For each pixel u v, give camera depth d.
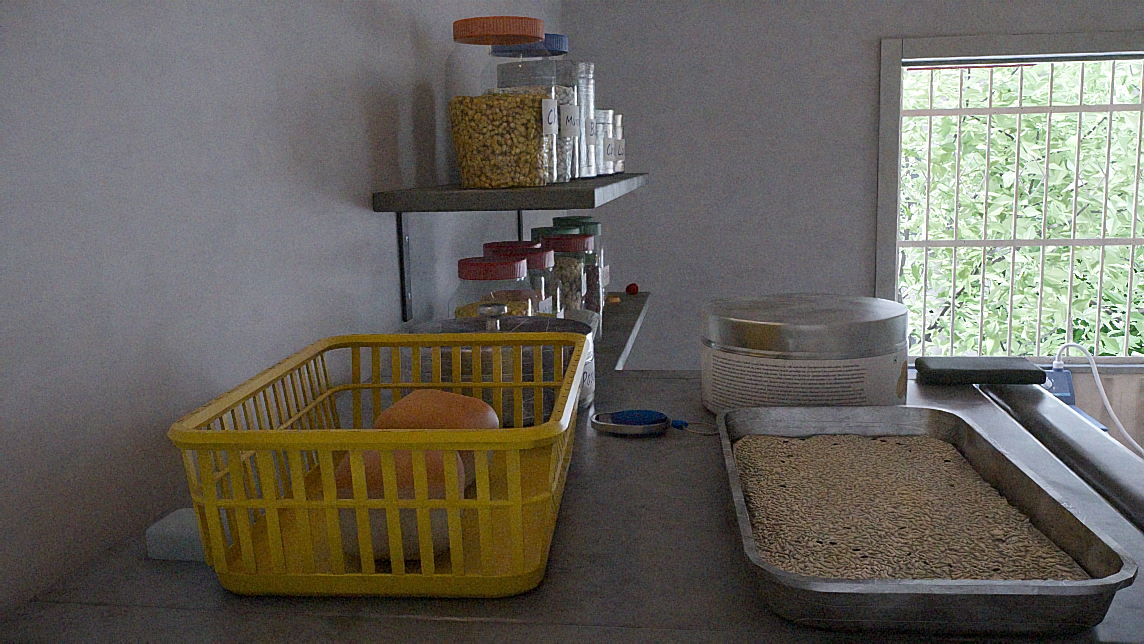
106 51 0.616
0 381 0.524
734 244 2.525
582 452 0.724
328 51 0.975
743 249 2.524
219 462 0.522
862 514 0.542
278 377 0.608
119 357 0.630
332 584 0.485
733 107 2.471
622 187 1.387
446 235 1.408
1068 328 4.047
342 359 1.011
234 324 0.782
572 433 0.666
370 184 1.095
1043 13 2.340
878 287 2.480
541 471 0.675
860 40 2.405
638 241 2.557
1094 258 6.349
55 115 0.568
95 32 0.605
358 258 1.057
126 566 0.535
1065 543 0.498
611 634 0.446
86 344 0.596
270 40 0.847
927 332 7.515
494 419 0.646
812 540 0.513
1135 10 2.312
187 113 0.712
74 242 0.585
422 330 0.870
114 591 0.504
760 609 0.468
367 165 1.085
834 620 0.436
